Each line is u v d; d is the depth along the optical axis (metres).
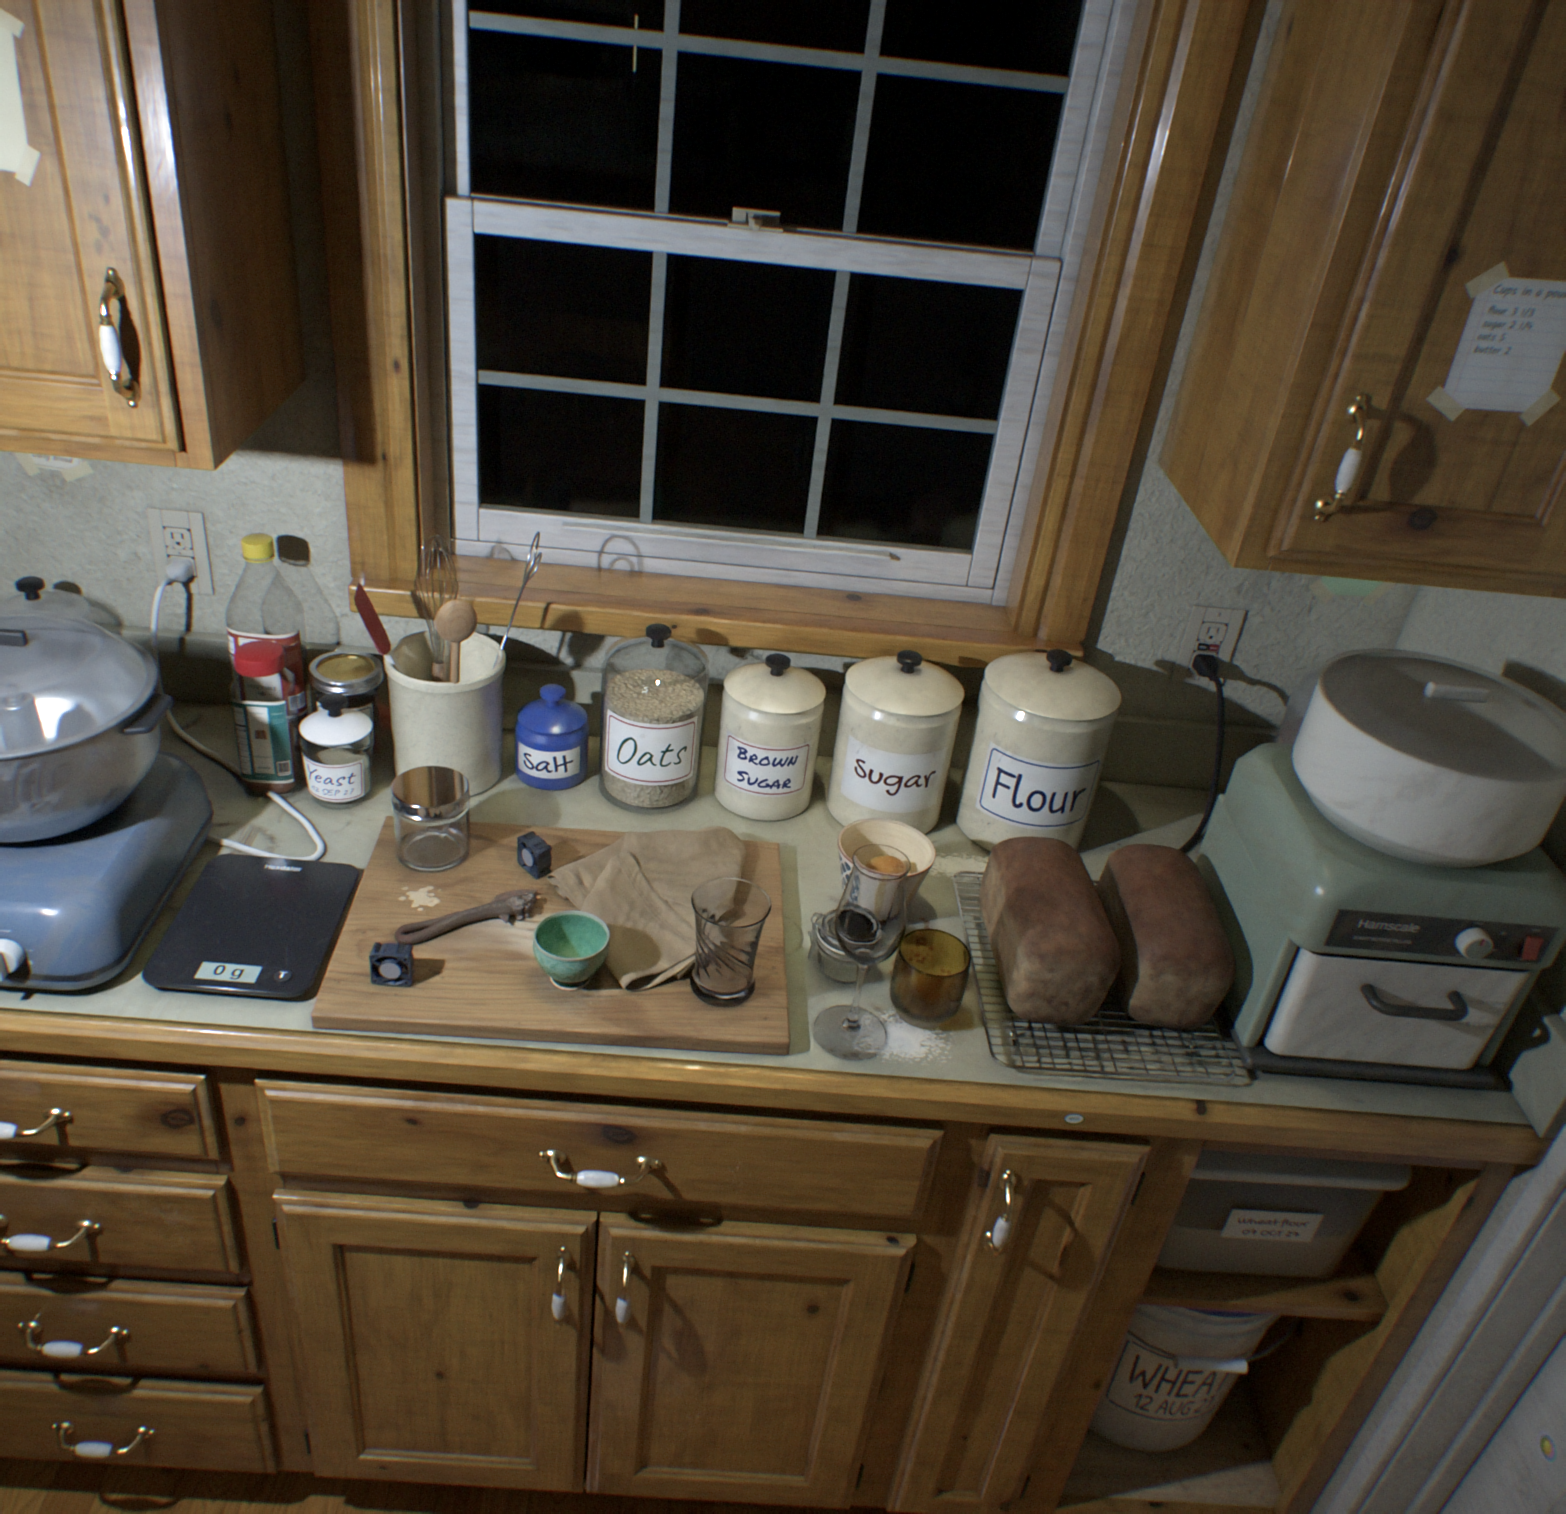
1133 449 1.624
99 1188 1.430
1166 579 1.717
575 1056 1.328
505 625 1.713
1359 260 1.208
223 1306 1.539
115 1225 1.461
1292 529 1.330
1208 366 1.489
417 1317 1.560
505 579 1.741
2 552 1.711
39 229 1.192
